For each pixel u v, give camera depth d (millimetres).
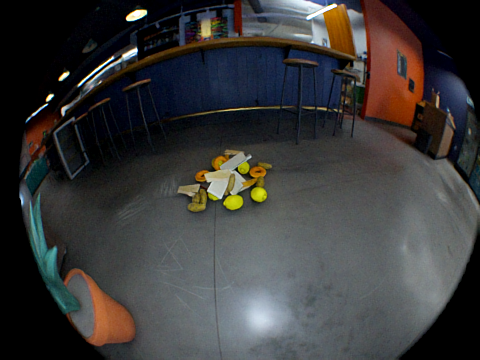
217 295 420
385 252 455
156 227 654
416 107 2046
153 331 242
